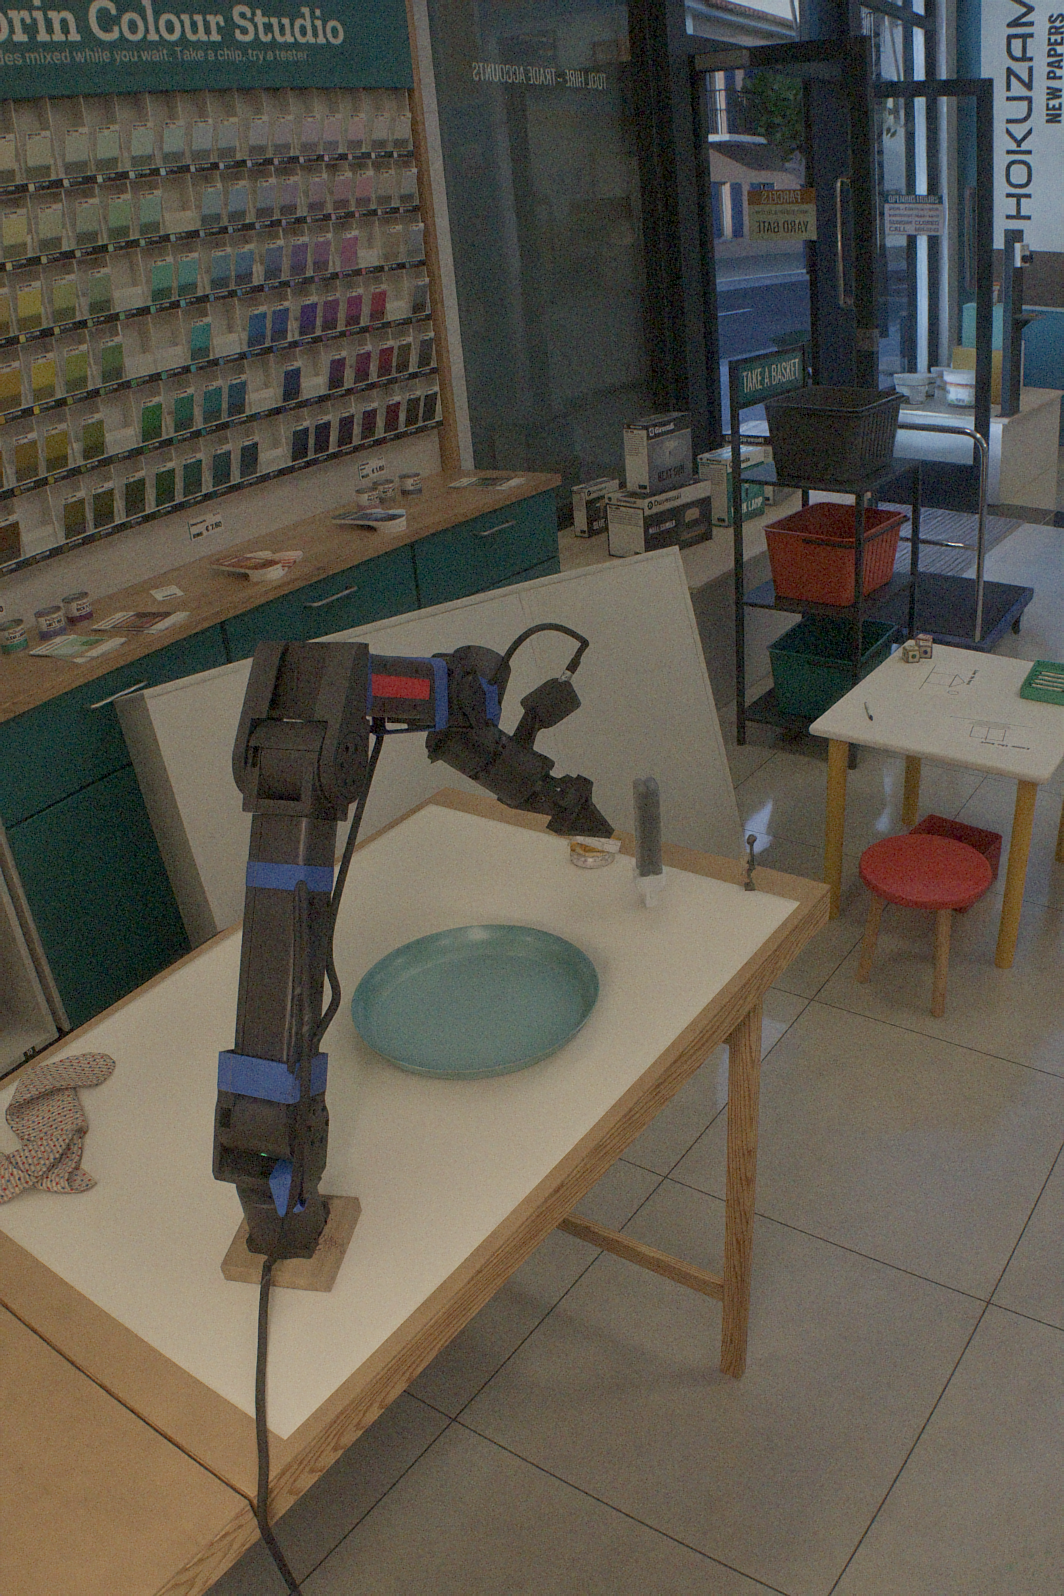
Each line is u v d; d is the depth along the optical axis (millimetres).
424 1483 1610
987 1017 2382
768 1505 1530
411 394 3244
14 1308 901
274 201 2673
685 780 2539
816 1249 1918
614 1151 1055
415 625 2212
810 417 2976
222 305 2706
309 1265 904
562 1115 1056
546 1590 1453
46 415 2423
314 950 881
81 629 2481
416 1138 1046
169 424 2664
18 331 2270
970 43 5951
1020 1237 1883
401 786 2243
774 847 3040
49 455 2418
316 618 2743
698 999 1181
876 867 2350
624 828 2483
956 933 2646
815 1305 1820
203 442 2795
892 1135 2125
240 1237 934
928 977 2517
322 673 881
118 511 2621
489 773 1165
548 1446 1649
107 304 2414
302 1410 809
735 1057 1402
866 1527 1480
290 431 3008
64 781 2298
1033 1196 1956
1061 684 2578
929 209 5139
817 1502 1524
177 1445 797
